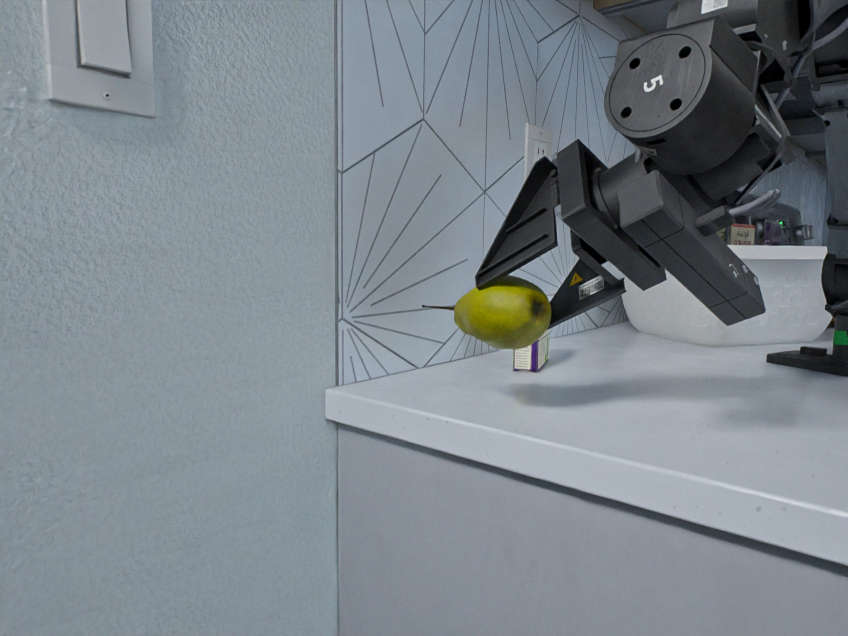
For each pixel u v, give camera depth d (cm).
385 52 61.4
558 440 44.4
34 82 38.7
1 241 38.0
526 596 48.1
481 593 50.9
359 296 61.4
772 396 58.3
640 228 34.1
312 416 58.5
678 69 32.2
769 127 37.0
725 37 32.2
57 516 41.7
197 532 50.1
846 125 58.2
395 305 65.6
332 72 57.0
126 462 45.1
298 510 58.1
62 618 42.5
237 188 50.3
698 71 31.4
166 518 47.9
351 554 61.0
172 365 47.2
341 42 56.9
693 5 38.9
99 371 43.1
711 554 38.8
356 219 60.2
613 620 43.5
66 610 42.7
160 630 48.2
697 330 86.5
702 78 31.2
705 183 38.7
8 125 37.8
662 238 34.5
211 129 48.2
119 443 44.6
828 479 37.4
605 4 94.5
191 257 47.7
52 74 38.9
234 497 52.5
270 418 54.8
